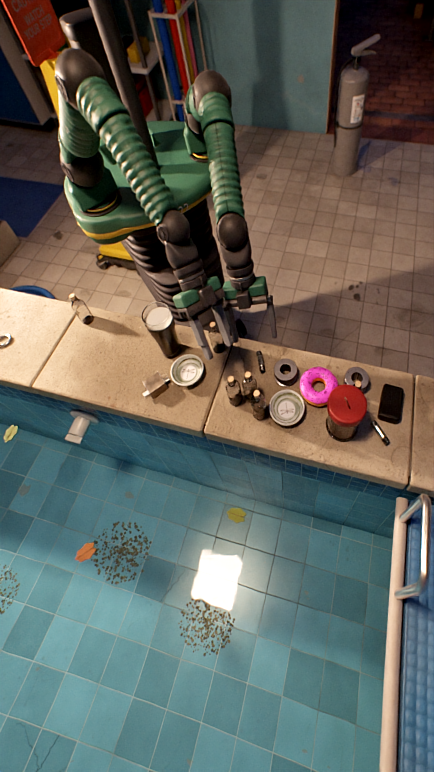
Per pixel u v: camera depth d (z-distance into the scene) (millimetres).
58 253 2598
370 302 2263
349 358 2069
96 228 1074
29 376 1059
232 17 2775
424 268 2388
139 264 1332
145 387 1025
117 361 1072
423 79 3644
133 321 1144
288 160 3053
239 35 2847
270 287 2356
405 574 886
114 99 706
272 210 2738
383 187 2824
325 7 2596
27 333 1138
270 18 2720
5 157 3228
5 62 2956
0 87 3130
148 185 730
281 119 3235
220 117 788
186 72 2774
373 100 3487
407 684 764
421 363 2034
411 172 2905
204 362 1058
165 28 2627
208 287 804
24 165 3160
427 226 2586
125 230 1100
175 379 1014
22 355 1097
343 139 2702
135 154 718
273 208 2749
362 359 2062
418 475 876
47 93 3323
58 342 1122
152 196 736
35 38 1585
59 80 704
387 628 825
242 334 1852
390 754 717
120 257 2373
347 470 901
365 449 914
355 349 2097
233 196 797
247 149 3159
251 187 2888
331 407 849
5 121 3453
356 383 890
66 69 693
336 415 839
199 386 1020
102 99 697
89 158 973
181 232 761
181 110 3027
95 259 2552
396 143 3115
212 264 1400
